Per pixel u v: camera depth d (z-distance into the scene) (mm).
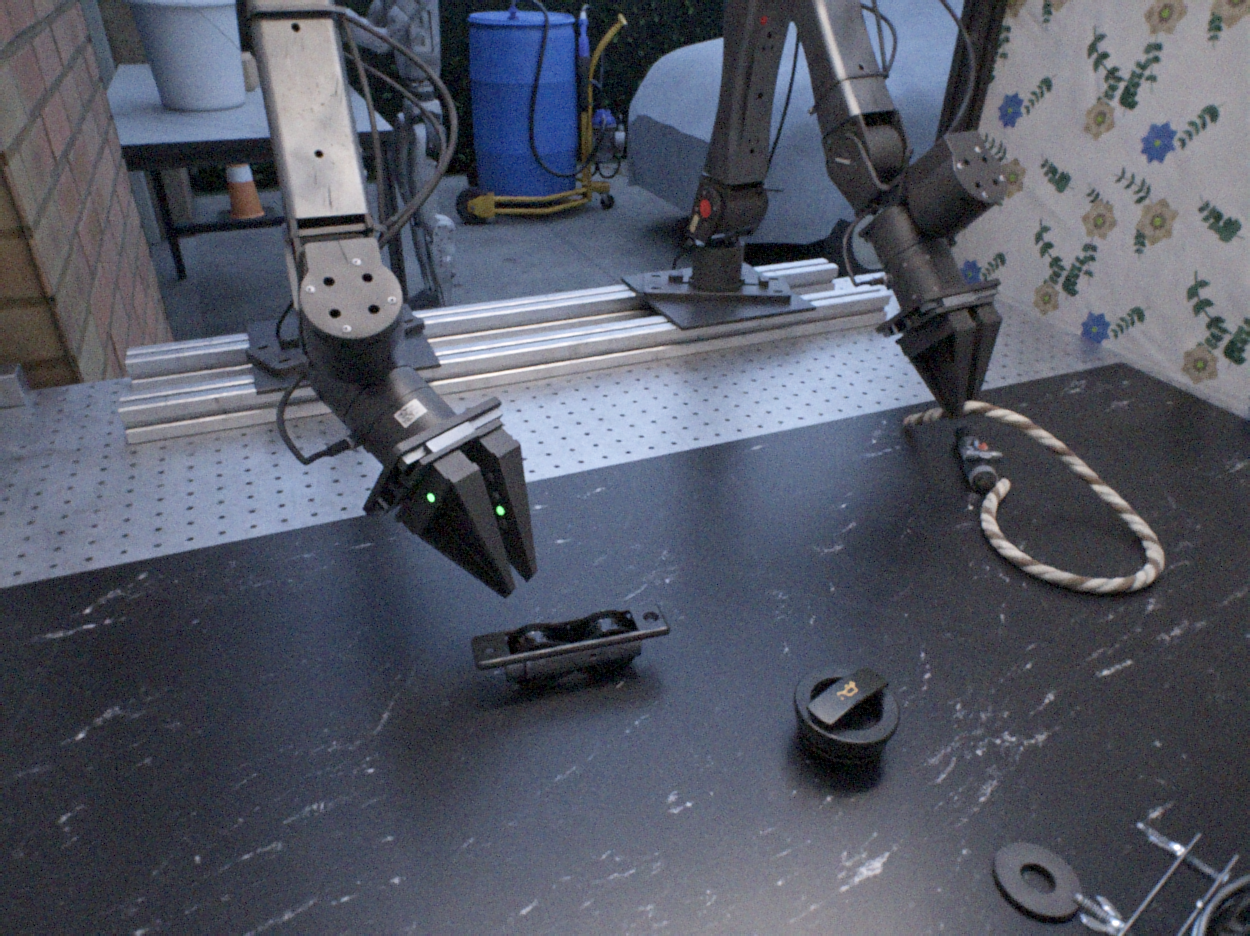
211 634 640
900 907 467
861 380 1022
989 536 743
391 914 460
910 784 534
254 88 2833
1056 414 949
